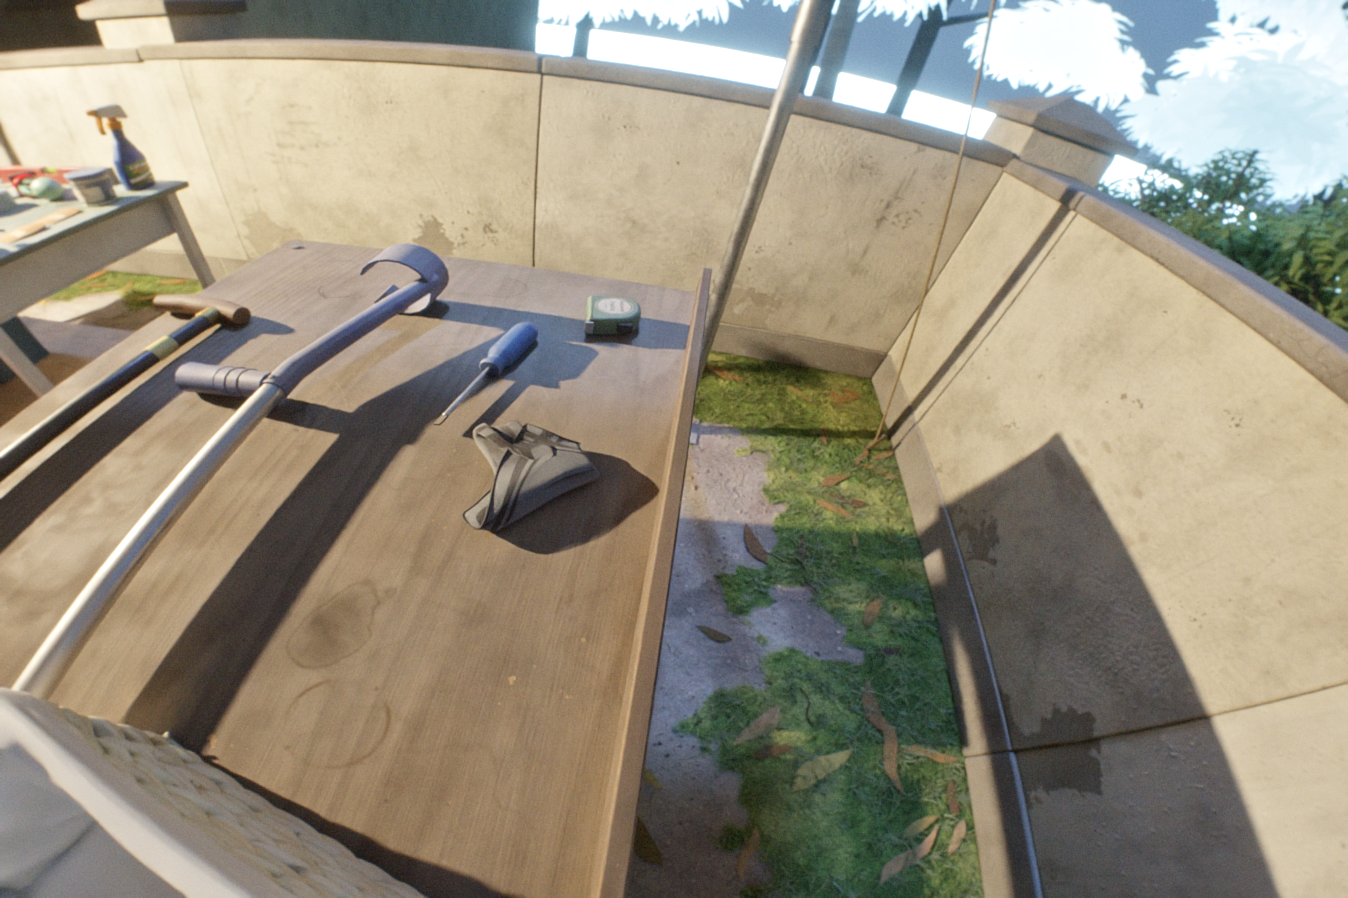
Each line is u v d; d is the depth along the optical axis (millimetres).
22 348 1101
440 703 291
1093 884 566
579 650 336
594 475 441
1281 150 5981
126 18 1032
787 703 1022
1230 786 467
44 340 1228
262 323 549
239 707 259
